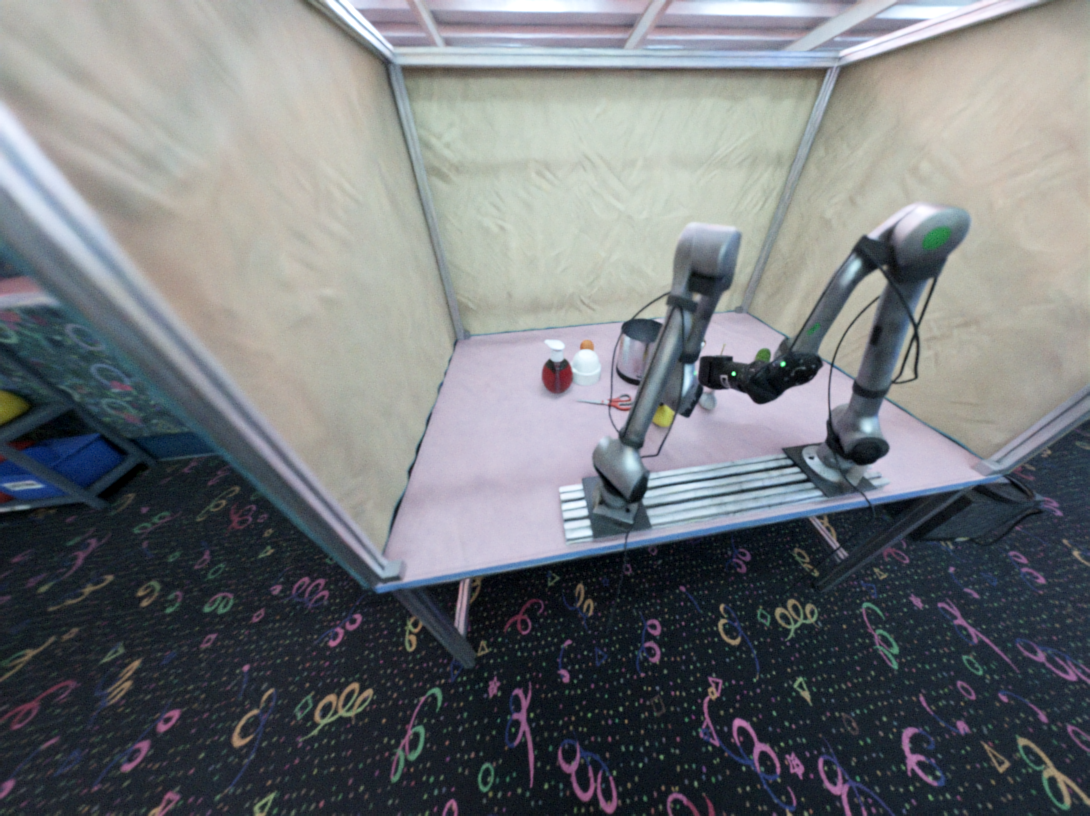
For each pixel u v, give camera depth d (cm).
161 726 88.6
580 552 55.7
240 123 34.8
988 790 75.9
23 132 19.2
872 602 108.6
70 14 21.8
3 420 126.5
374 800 77.1
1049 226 58.0
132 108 24.9
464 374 103.9
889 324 45.3
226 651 102.2
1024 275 61.3
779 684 92.2
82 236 19.6
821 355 105.7
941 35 70.0
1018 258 61.9
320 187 47.4
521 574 119.2
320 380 44.1
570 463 71.4
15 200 16.9
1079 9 52.9
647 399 44.9
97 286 19.9
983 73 64.1
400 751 83.5
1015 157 61.0
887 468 67.8
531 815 74.7
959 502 110.6
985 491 107.5
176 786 79.7
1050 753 80.3
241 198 33.7
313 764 82.1
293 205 41.4
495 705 90.2
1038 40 57.4
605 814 74.5
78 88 21.8
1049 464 154.4
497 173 95.8
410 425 74.0
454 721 87.8
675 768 79.9
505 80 83.8
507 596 113.2
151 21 26.5
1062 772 77.8
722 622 105.0
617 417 84.0
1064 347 57.5
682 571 118.5
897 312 44.1
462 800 76.8
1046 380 59.7
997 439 66.5
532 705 90.0
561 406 88.6
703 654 98.3
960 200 69.2
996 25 61.9
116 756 84.2
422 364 83.4
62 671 99.2
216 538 134.5
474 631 104.9
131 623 109.5
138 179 24.8
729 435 77.3
